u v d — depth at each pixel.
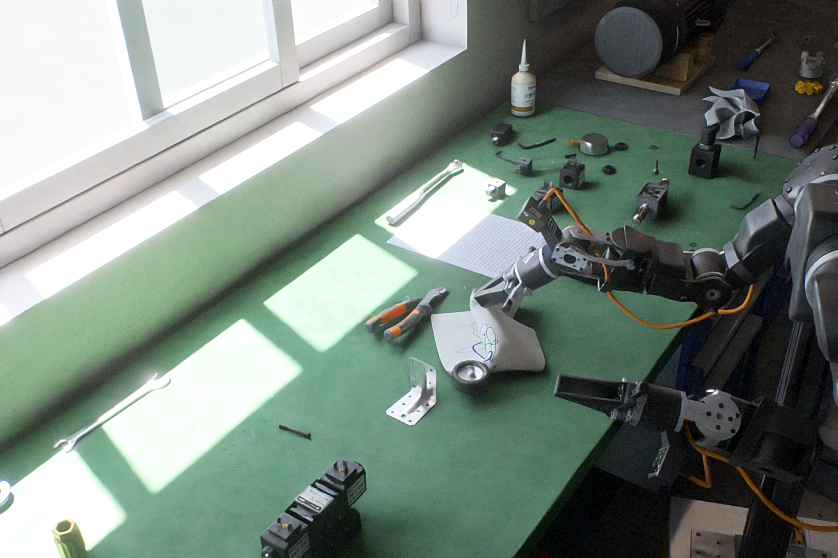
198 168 1.748
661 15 2.287
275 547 1.152
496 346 1.493
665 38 2.299
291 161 1.796
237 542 1.252
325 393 1.495
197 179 1.711
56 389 1.482
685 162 2.101
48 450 1.411
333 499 1.204
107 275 1.498
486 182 2.058
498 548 1.227
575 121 2.300
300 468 1.360
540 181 2.052
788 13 2.887
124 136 1.622
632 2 2.311
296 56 1.919
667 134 2.222
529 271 1.462
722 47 2.672
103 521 1.291
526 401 1.462
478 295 1.538
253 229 1.763
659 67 2.450
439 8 2.200
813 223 1.155
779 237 1.351
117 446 1.412
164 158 1.698
